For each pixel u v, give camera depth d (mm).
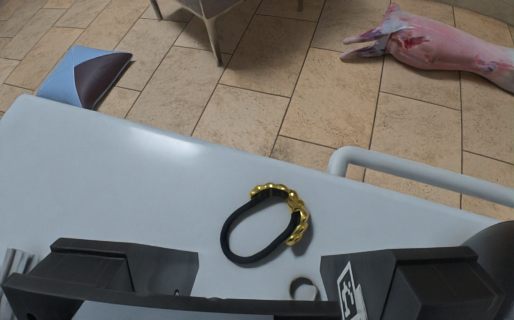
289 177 226
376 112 1221
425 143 1121
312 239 201
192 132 1300
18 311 58
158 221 223
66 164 261
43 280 58
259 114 1295
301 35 1506
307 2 1639
